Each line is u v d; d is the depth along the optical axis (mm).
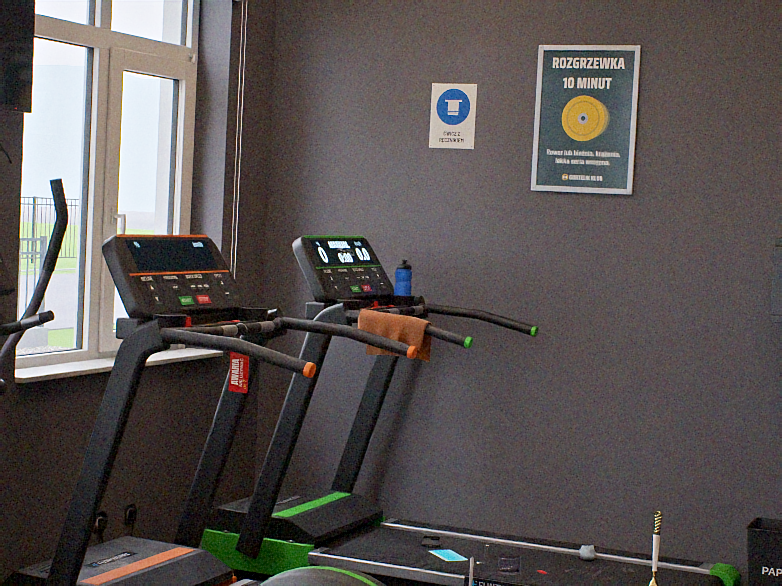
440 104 6611
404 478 6743
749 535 5861
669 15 6194
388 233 6735
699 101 6156
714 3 6118
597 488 6384
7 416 5348
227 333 4857
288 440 5970
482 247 6557
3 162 5230
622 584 5742
